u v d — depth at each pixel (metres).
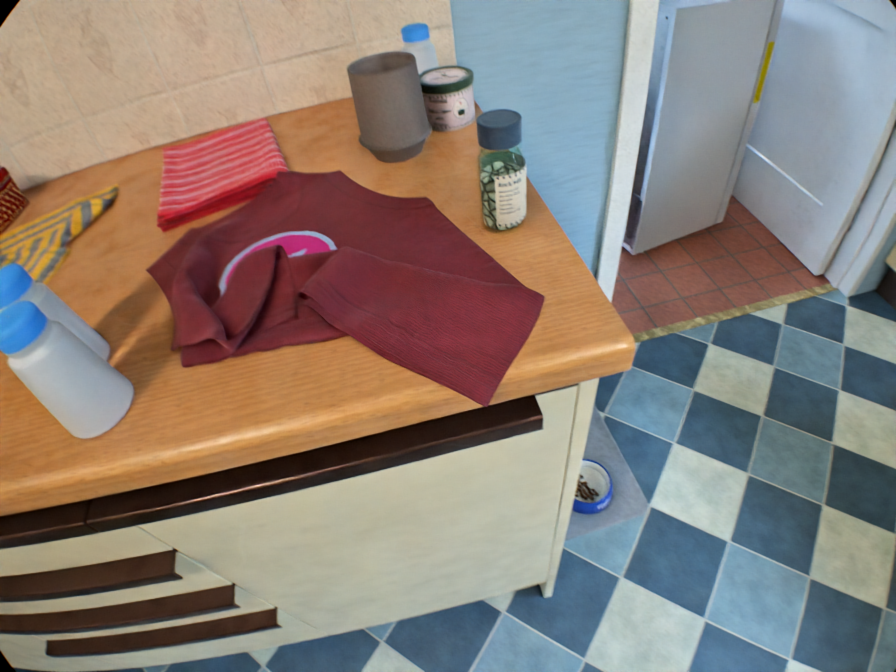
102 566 0.485
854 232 1.426
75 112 0.650
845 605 0.925
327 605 0.741
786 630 0.919
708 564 1.040
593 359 0.353
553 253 0.429
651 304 1.601
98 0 0.552
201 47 0.638
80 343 0.326
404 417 0.353
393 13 0.667
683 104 1.358
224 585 0.594
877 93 1.154
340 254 0.422
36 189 0.699
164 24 0.603
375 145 0.553
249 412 0.347
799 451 1.189
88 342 0.382
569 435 0.486
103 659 0.796
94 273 0.499
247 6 0.616
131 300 0.456
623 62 0.799
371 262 0.427
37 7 0.523
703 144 1.504
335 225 0.495
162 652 0.802
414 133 0.548
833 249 1.512
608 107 0.858
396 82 0.500
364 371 0.361
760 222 1.835
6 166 0.670
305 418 0.339
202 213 0.541
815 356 1.381
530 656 0.964
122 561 0.488
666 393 1.362
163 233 0.535
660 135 1.408
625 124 0.875
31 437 0.352
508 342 0.361
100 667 0.844
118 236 0.546
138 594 0.569
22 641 0.677
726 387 1.350
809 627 0.913
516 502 0.585
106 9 0.565
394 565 0.660
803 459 1.172
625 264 1.750
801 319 1.483
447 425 0.399
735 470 1.182
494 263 0.426
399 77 0.498
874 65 1.141
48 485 0.325
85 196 0.642
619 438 1.285
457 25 0.705
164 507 0.375
